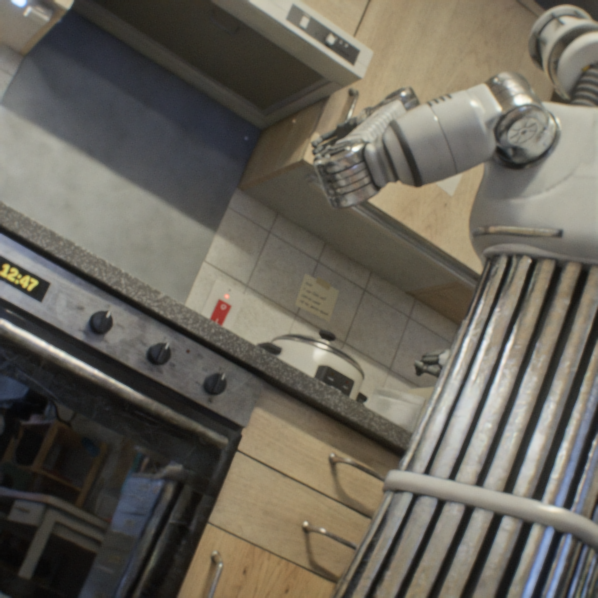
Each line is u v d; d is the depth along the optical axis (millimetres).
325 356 2523
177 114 2803
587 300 1740
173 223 2766
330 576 2212
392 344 3031
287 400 2210
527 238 1826
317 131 2609
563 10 2177
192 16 2540
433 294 3012
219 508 2116
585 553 1618
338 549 2227
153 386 2066
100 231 2673
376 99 2698
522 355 1749
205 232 2804
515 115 1796
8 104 2597
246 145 2886
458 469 1734
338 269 2976
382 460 2298
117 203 2702
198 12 2515
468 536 1651
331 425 2251
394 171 1849
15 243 1963
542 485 1661
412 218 2709
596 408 1691
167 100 2794
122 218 2704
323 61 2499
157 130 2772
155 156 2762
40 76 2642
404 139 1802
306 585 2185
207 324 2105
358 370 2571
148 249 2727
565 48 2071
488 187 1903
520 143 1838
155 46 2717
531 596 1599
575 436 1655
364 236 2842
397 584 1667
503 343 1784
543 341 1742
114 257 2683
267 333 2856
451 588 1625
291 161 2631
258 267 2865
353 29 2689
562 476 1636
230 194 2849
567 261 1787
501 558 1613
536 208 1825
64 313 1993
